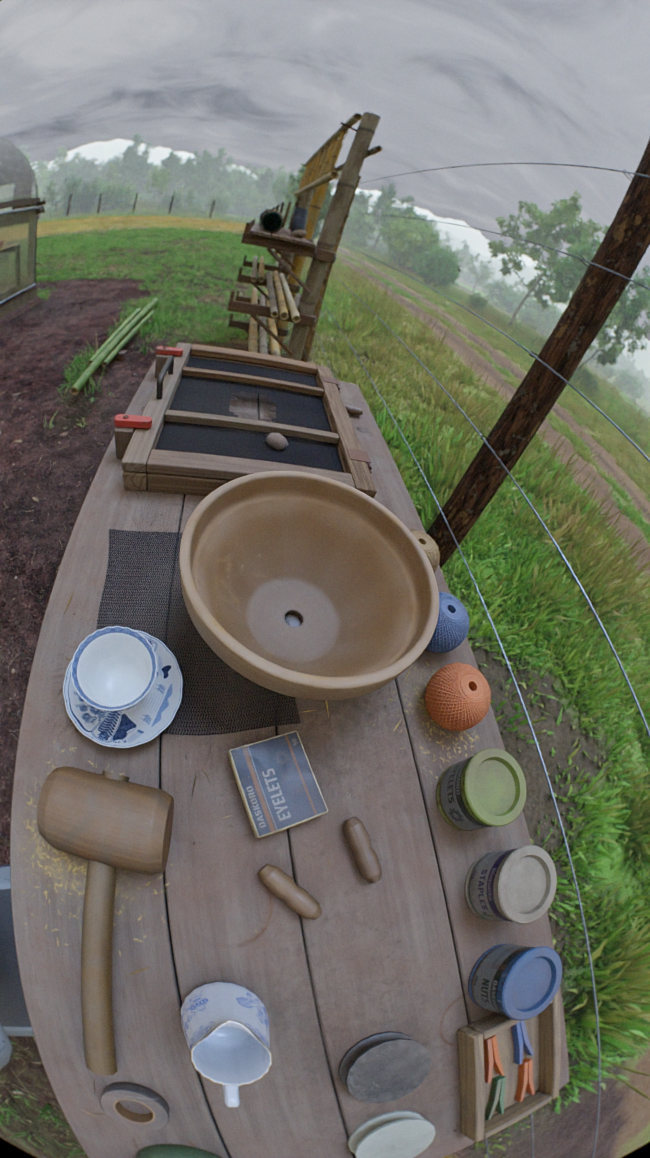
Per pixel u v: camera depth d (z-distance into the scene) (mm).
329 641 467
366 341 4288
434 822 362
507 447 792
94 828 211
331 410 777
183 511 544
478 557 2097
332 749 391
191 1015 145
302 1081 137
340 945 254
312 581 514
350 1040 180
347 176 1235
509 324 16735
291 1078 138
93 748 309
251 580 475
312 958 240
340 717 418
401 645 391
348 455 672
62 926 187
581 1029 481
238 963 221
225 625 388
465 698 403
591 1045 415
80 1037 109
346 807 352
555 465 3733
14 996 249
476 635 1687
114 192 21560
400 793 377
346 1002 212
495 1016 198
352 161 1170
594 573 2353
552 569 2156
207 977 203
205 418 628
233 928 243
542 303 15677
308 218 2033
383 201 30533
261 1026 145
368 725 421
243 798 315
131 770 310
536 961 218
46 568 1216
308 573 513
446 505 990
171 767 327
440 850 341
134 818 228
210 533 406
